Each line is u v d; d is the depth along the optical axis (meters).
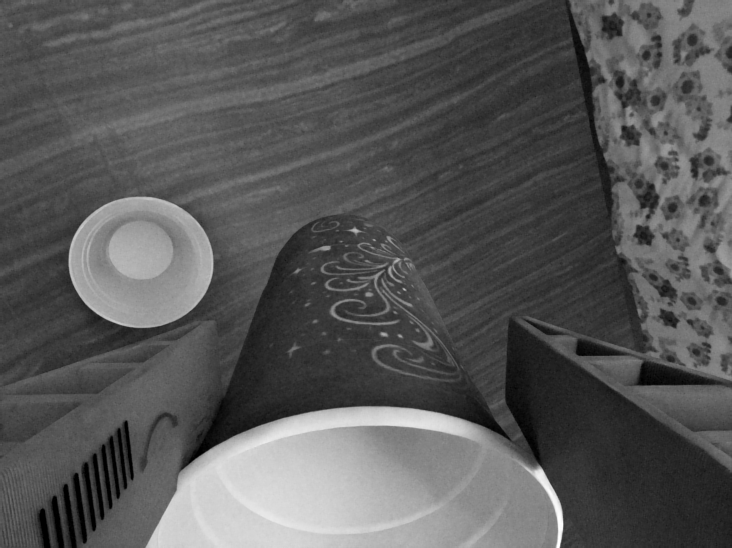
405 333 0.112
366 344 0.102
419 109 0.494
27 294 0.381
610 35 0.534
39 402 0.061
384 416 0.078
